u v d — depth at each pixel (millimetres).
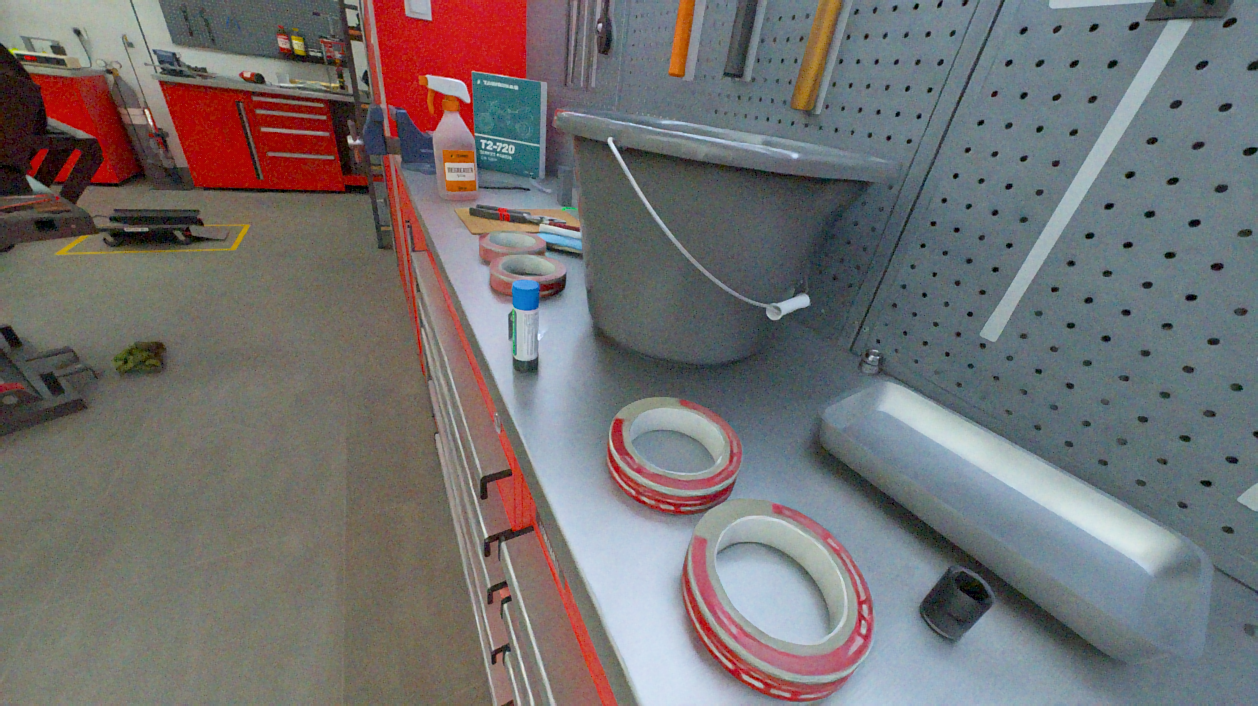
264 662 984
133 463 1383
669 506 312
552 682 286
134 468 1368
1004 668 253
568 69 1235
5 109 1338
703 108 774
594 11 1061
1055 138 385
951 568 263
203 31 3806
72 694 895
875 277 545
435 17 1351
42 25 3407
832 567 269
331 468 1469
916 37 468
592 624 261
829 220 416
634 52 936
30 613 1004
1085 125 368
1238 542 329
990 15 412
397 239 2294
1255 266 306
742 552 296
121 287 2284
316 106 3951
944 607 258
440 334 645
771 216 373
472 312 544
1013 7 397
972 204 446
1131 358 364
